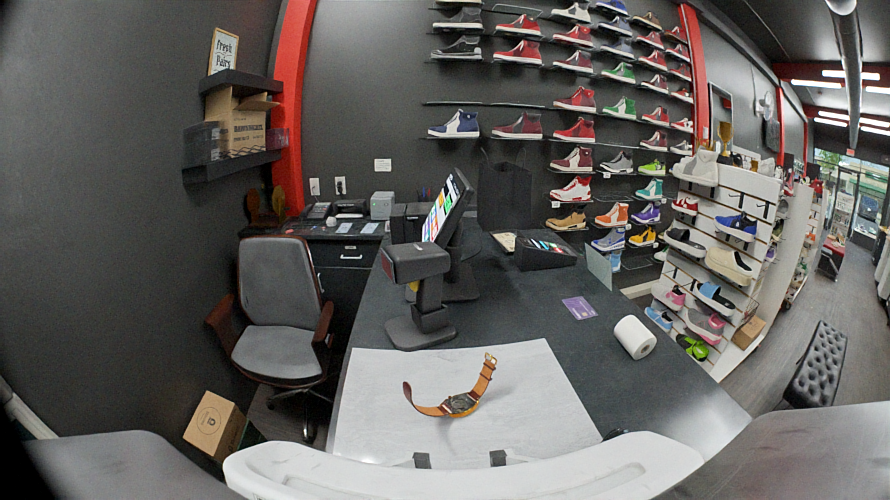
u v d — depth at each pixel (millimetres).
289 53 1310
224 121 830
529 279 726
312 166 1650
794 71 1730
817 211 992
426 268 446
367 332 483
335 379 1310
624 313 545
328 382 1266
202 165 696
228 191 1111
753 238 631
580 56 1650
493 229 1251
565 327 521
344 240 1355
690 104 2035
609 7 1568
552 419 295
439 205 674
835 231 1847
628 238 2202
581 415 294
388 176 1766
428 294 479
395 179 1779
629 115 1802
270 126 1510
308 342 979
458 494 58
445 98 1706
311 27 1387
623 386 338
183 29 411
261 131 1157
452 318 558
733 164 932
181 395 318
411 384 364
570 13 1551
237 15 798
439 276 485
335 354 1540
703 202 983
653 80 1802
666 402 272
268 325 1056
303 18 1258
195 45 548
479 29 1527
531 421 296
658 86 1791
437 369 405
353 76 1560
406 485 62
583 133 1777
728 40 1918
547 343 477
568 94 1831
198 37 546
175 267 576
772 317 1012
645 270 2366
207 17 545
